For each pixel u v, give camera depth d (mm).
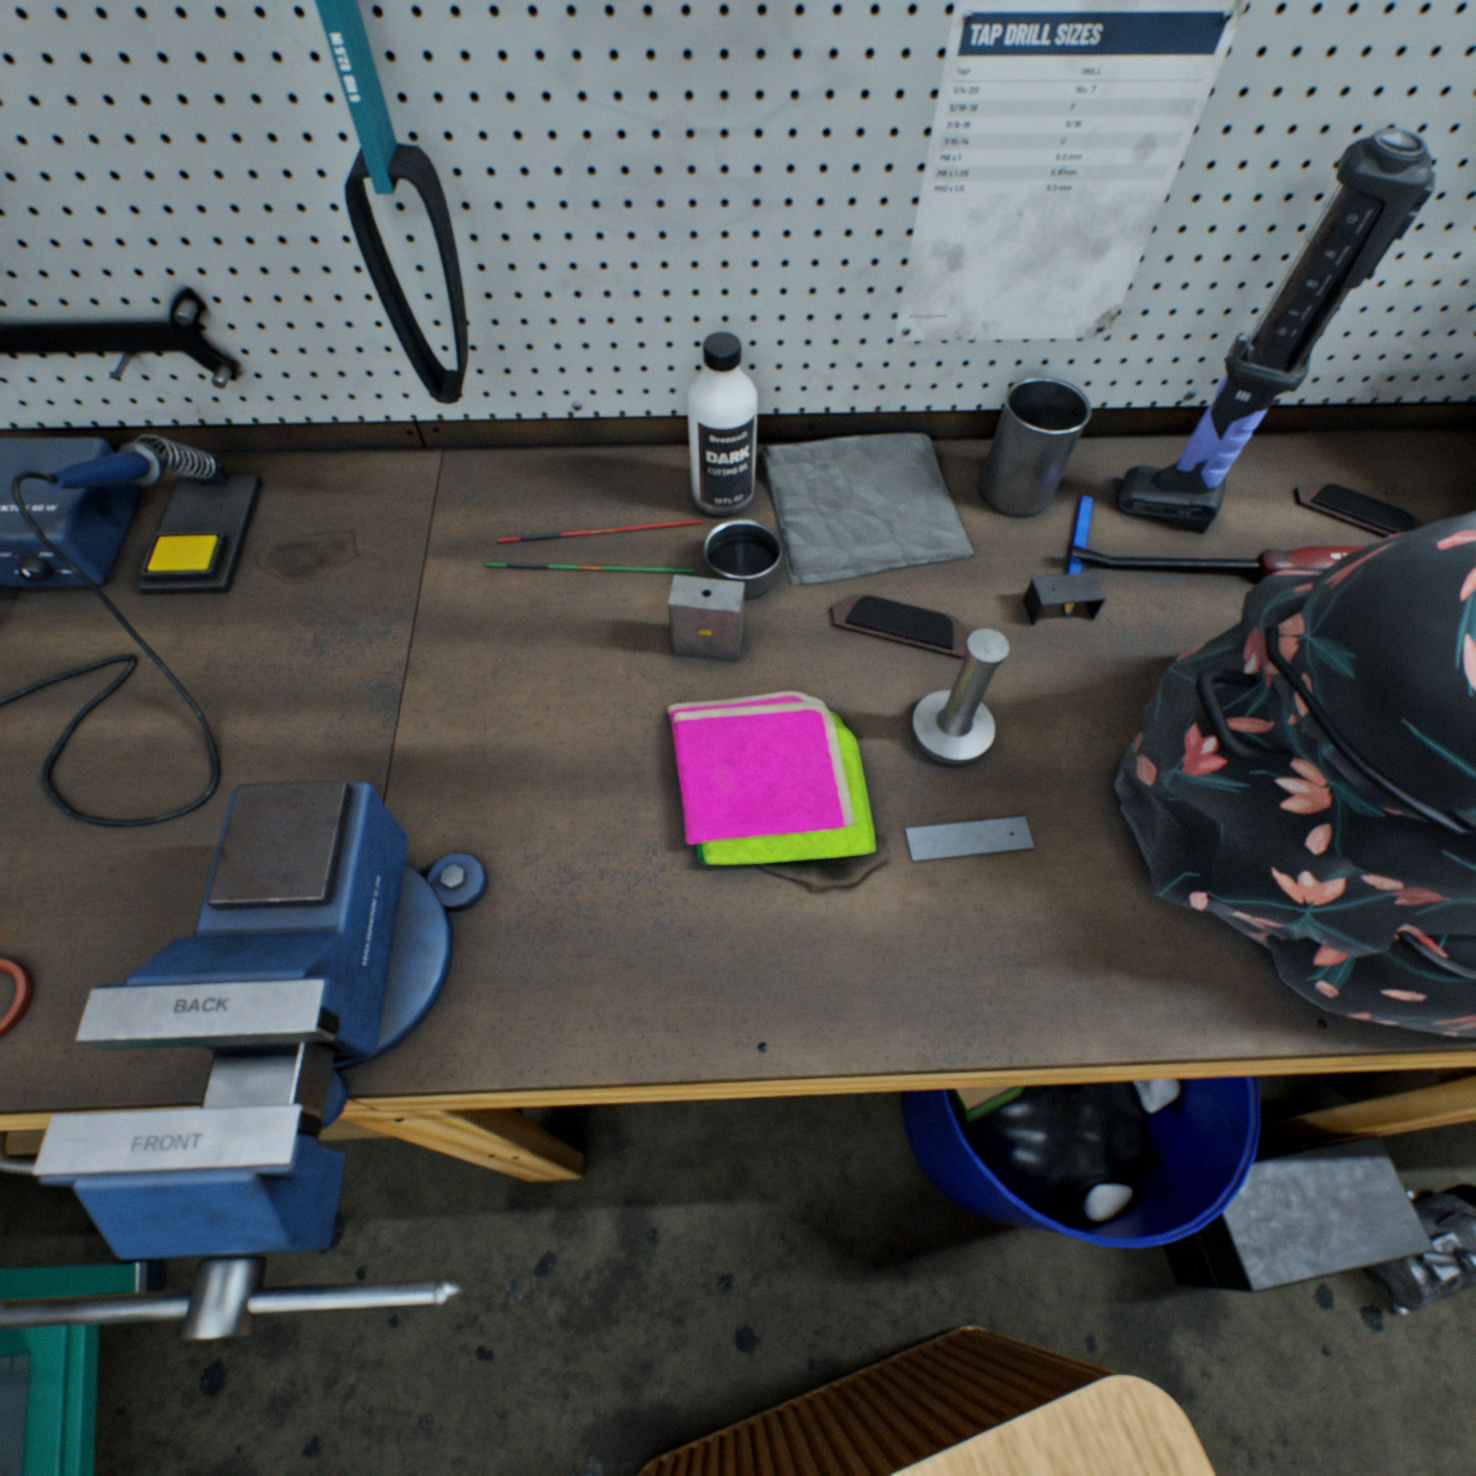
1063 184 703
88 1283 1198
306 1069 547
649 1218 1420
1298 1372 1326
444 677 794
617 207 706
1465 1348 1343
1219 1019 652
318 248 726
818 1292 1372
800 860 711
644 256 742
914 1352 1281
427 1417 1293
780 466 906
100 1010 484
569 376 841
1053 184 702
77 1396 1136
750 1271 1385
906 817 730
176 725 768
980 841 718
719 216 715
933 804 736
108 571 836
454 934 679
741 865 708
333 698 782
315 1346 1334
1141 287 783
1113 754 761
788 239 734
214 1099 528
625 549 870
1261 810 588
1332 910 575
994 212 720
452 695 785
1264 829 585
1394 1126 1219
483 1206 1427
